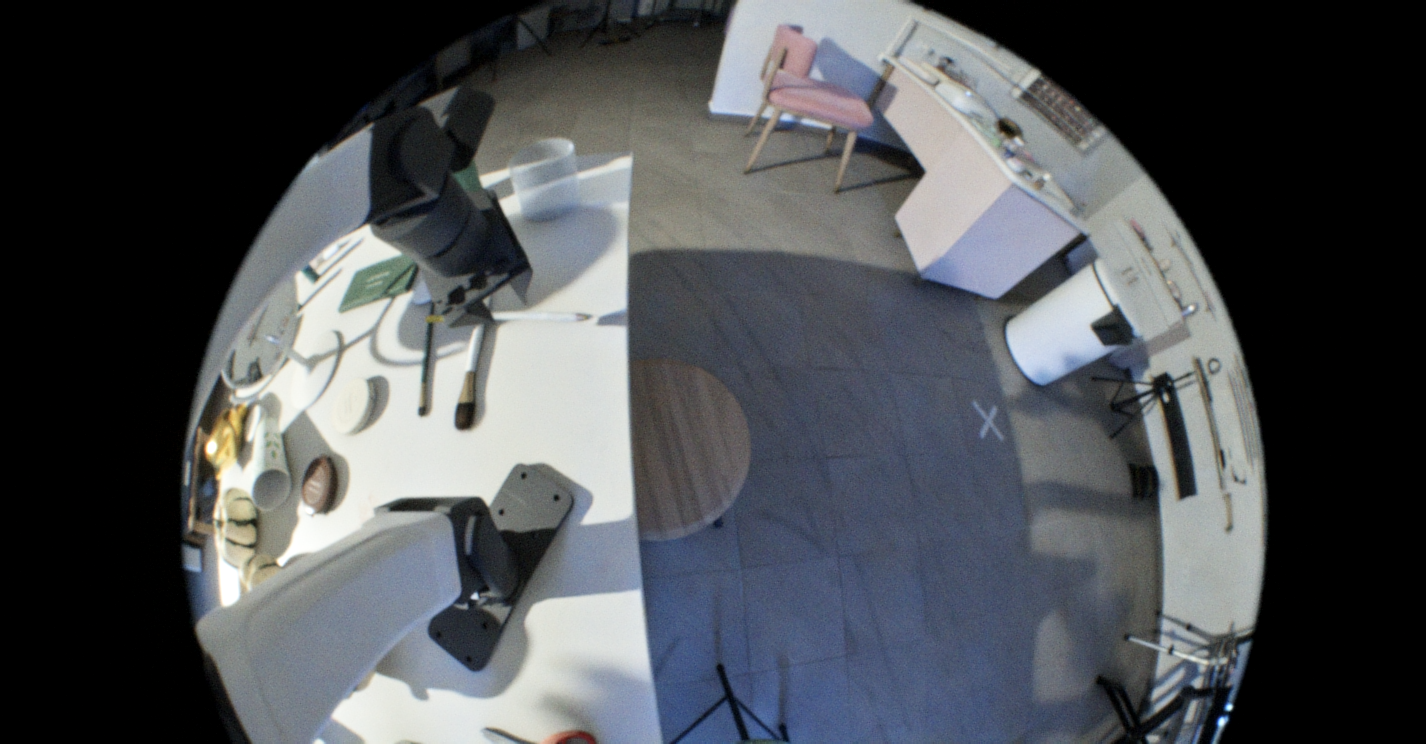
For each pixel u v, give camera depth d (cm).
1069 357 118.2
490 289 24.8
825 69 99.6
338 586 11.0
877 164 152.8
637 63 145.9
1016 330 138.2
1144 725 90.8
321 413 32.6
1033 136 97.8
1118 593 145.9
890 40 65.4
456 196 14.6
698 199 130.3
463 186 33.3
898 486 126.8
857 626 119.0
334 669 9.7
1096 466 150.8
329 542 31.6
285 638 7.0
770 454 121.1
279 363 23.9
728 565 115.3
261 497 26.3
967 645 124.8
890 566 123.0
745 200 133.6
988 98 84.2
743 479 71.4
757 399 122.6
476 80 128.7
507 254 23.2
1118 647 143.2
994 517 132.7
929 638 122.5
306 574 9.7
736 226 130.8
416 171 8.9
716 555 115.1
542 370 38.1
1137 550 154.1
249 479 28.2
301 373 30.8
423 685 32.2
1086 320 98.3
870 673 118.0
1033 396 145.6
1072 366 122.3
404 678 31.8
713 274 126.2
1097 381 162.0
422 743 31.1
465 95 9.7
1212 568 100.8
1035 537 135.8
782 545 118.3
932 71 69.4
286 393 31.2
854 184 145.9
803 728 112.7
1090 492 147.1
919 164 161.1
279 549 29.3
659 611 110.8
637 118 134.3
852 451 125.5
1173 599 141.3
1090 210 137.8
